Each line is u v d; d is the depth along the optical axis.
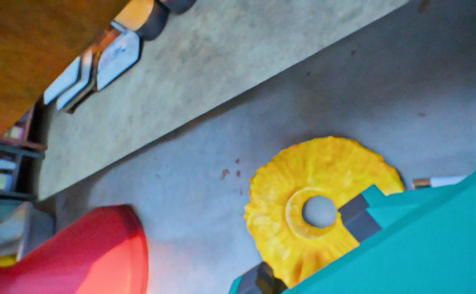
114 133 2.058
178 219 0.201
